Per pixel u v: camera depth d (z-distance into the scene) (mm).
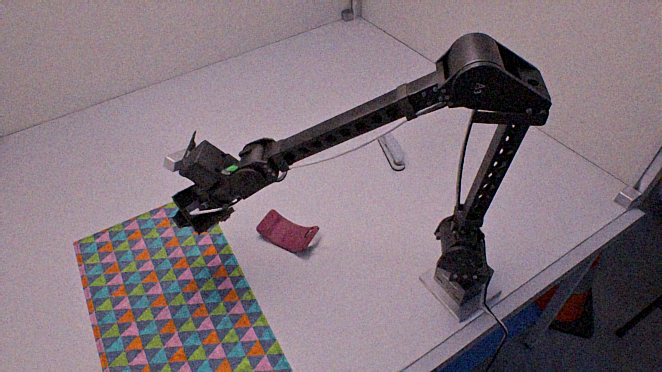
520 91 569
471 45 583
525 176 1215
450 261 857
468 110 1427
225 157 804
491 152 697
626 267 2041
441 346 904
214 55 1684
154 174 1292
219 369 886
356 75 1598
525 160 1258
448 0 1442
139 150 1369
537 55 1245
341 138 696
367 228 1118
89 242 1125
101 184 1273
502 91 572
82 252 1104
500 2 1276
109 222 1173
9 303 1018
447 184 1209
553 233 1080
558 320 1859
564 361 1763
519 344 1819
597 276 2016
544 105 581
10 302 1020
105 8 1386
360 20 1886
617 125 1131
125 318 974
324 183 1234
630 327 1752
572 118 1234
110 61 1491
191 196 856
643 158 1109
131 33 1473
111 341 938
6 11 1254
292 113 1461
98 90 1527
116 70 1519
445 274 939
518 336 1842
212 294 1004
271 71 1643
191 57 1639
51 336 957
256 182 759
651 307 1628
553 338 1829
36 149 1396
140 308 989
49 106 1472
